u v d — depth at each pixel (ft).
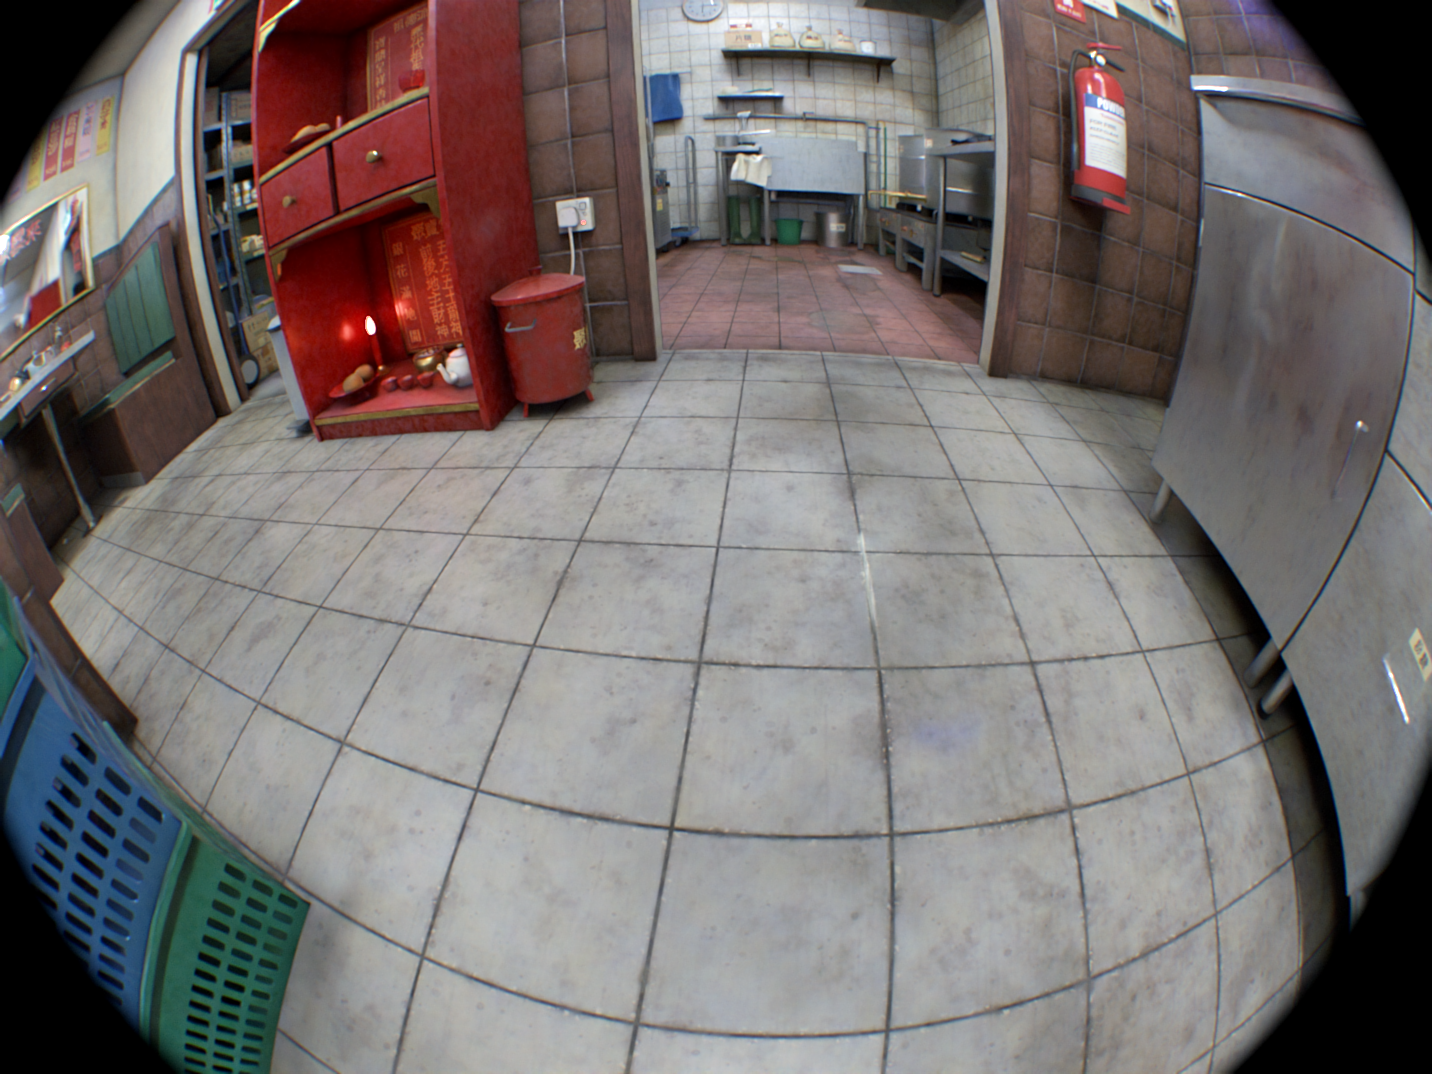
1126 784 1.174
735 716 1.668
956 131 5.370
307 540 2.572
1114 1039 0.413
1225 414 1.489
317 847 1.129
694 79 9.289
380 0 1.865
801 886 1.165
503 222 3.217
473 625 2.034
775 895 1.149
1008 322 3.683
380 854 1.172
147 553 2.535
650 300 4.059
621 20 2.516
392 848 1.200
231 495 3.169
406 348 4.437
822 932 1.037
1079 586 1.982
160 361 3.745
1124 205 2.397
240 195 5.577
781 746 1.561
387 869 1.133
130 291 3.280
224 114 3.780
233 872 0.901
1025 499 2.551
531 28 2.559
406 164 2.315
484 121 2.600
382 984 0.784
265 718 1.531
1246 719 1.143
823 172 9.192
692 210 11.575
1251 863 0.633
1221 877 0.681
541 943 1.016
